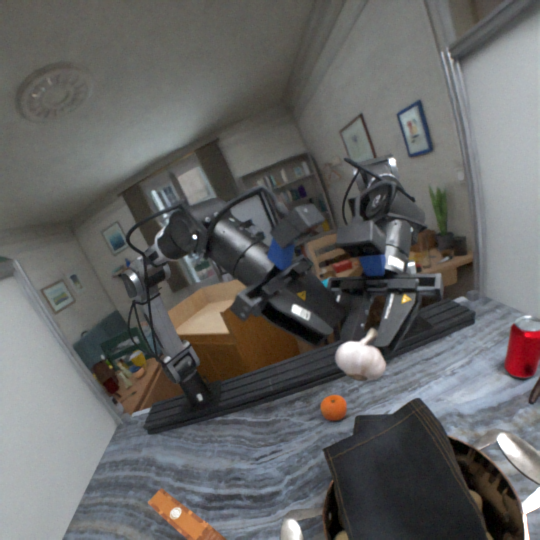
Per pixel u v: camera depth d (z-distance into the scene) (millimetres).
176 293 4124
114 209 3499
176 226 311
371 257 251
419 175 1214
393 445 309
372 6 738
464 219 1018
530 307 423
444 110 782
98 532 510
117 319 3948
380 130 1335
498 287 515
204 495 509
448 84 353
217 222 266
